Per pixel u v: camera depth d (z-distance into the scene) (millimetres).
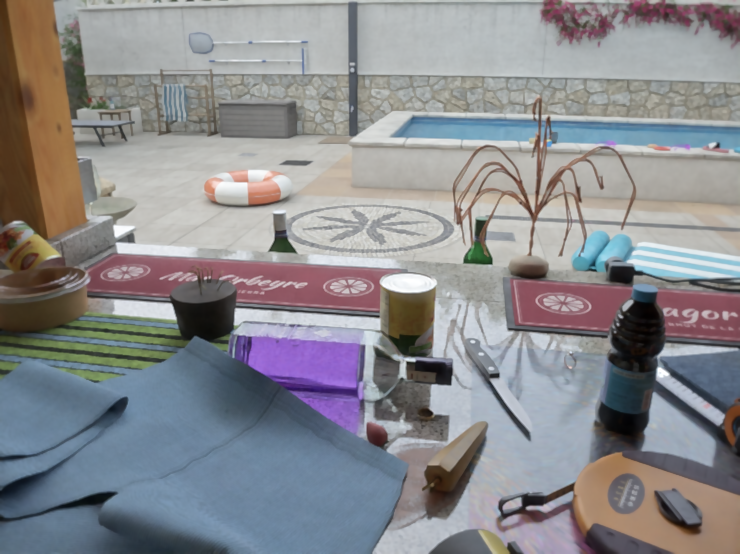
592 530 480
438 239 4420
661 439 625
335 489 552
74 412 644
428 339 792
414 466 587
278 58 9746
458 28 9109
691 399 686
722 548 458
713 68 8669
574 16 8663
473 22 9042
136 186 6168
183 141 9341
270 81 9873
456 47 9212
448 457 554
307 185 6207
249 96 10018
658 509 501
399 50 9375
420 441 627
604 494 520
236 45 9789
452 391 720
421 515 525
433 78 9401
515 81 9200
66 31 12078
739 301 973
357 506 531
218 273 1091
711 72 8693
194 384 711
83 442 604
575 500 517
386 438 609
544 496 523
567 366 772
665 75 8822
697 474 542
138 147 8762
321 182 6352
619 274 1060
